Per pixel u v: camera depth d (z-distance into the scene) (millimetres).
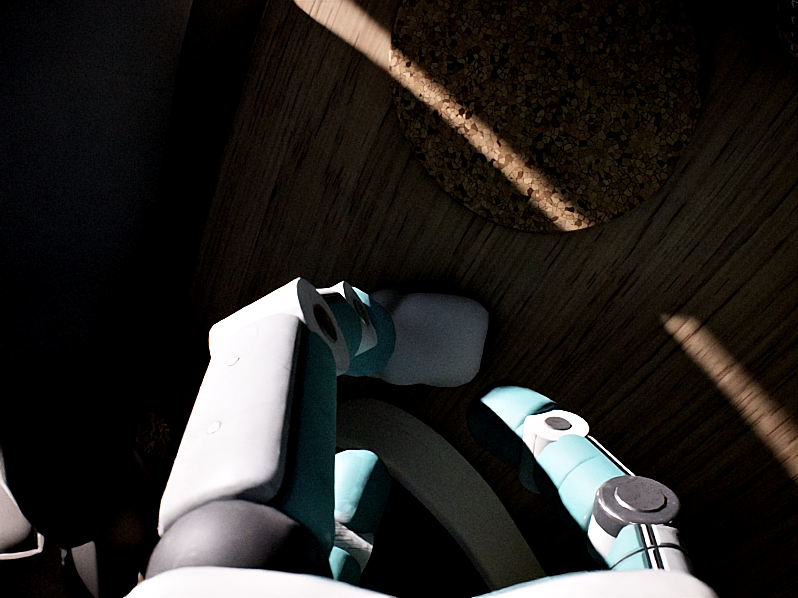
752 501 181
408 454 237
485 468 244
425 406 249
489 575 226
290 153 234
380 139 209
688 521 199
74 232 240
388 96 200
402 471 230
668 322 176
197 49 270
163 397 256
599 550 109
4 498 516
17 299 259
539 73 163
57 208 227
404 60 184
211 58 275
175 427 248
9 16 171
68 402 325
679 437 189
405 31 180
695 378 178
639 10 140
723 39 136
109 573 743
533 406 147
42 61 184
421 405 250
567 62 157
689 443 188
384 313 146
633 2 140
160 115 235
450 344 202
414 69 184
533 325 205
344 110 212
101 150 218
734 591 198
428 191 207
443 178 194
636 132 154
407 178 209
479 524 233
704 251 162
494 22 163
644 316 180
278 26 212
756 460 175
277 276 267
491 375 223
